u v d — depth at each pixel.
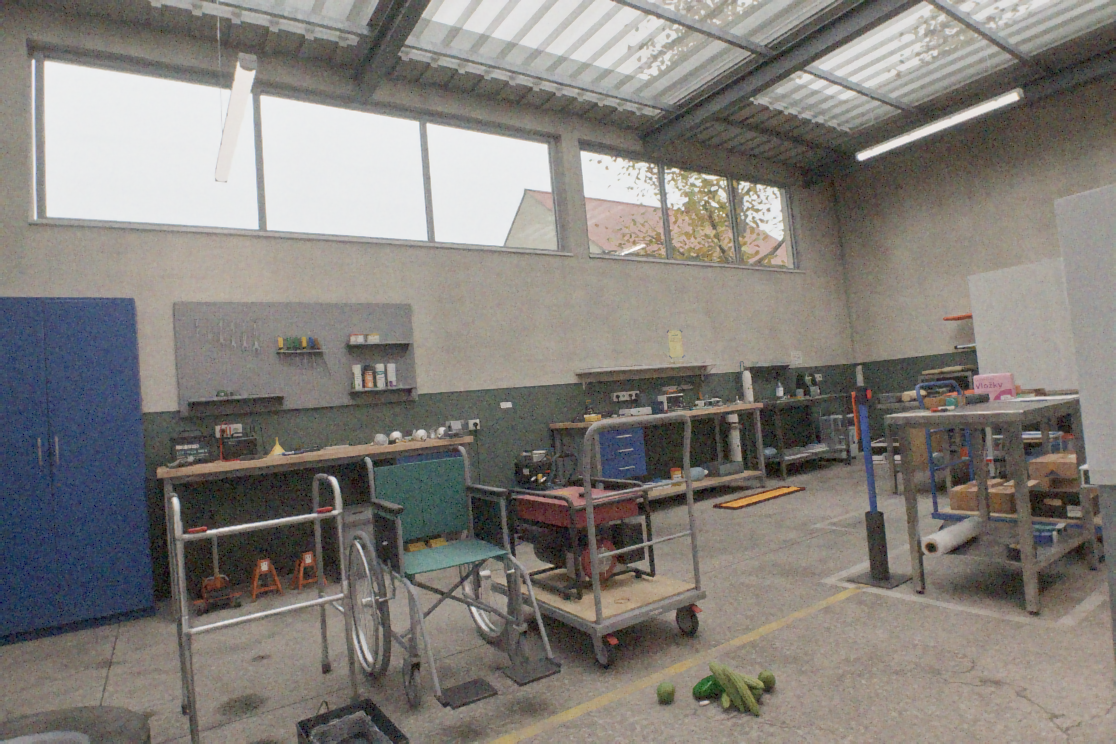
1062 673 1.988
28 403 3.377
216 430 4.220
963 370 7.093
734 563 3.720
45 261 3.803
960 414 2.656
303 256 4.692
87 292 3.915
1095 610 2.453
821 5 4.792
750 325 7.476
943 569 3.199
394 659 2.695
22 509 3.319
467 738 1.979
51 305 3.474
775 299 7.789
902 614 2.658
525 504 3.008
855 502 5.170
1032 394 4.118
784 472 6.724
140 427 3.669
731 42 5.014
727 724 1.921
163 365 4.120
